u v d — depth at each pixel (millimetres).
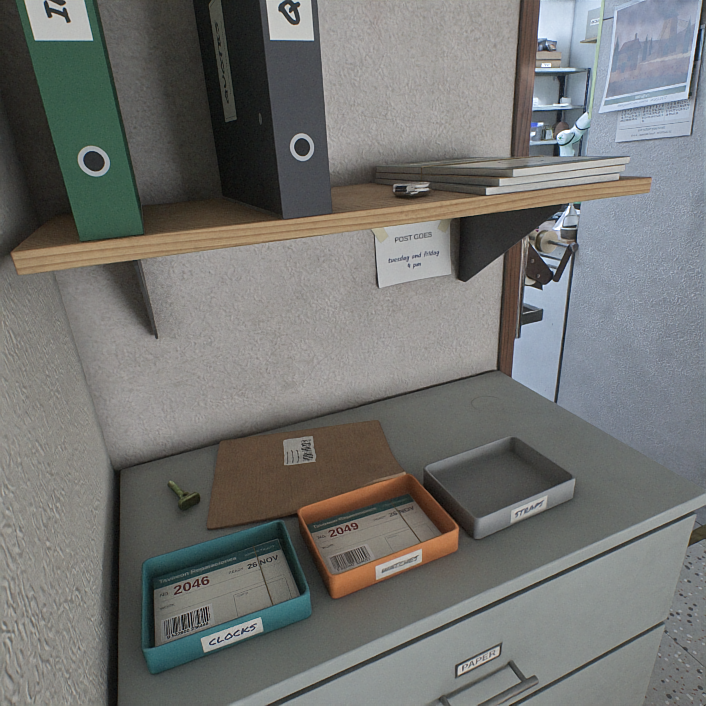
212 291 771
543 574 578
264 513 675
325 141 467
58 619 384
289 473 755
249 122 507
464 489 701
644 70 1714
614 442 790
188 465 800
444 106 815
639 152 1808
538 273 1097
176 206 649
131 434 799
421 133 816
